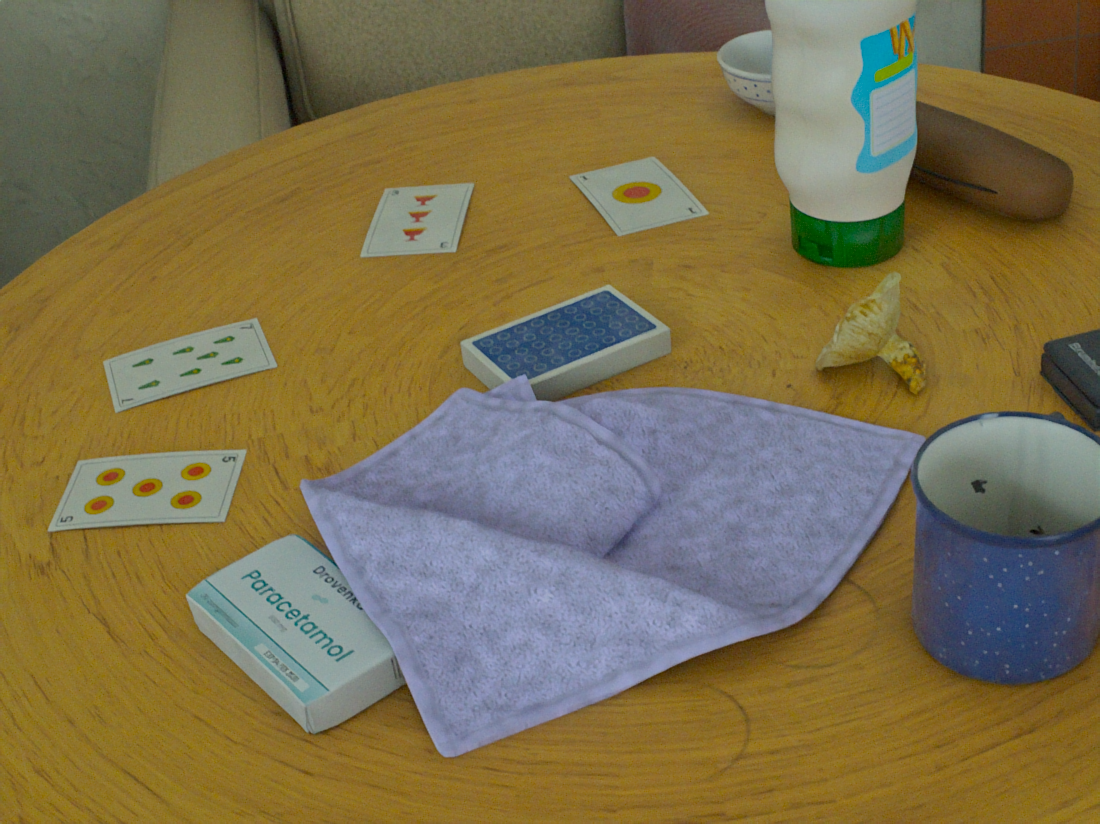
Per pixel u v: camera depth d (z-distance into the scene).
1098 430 0.771
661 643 0.656
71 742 0.669
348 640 0.675
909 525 0.729
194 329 0.953
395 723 0.660
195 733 0.667
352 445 0.833
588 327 0.873
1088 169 1.002
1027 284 0.893
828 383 0.832
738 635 0.653
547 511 0.724
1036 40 2.283
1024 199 0.928
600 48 1.882
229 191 1.110
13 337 0.972
